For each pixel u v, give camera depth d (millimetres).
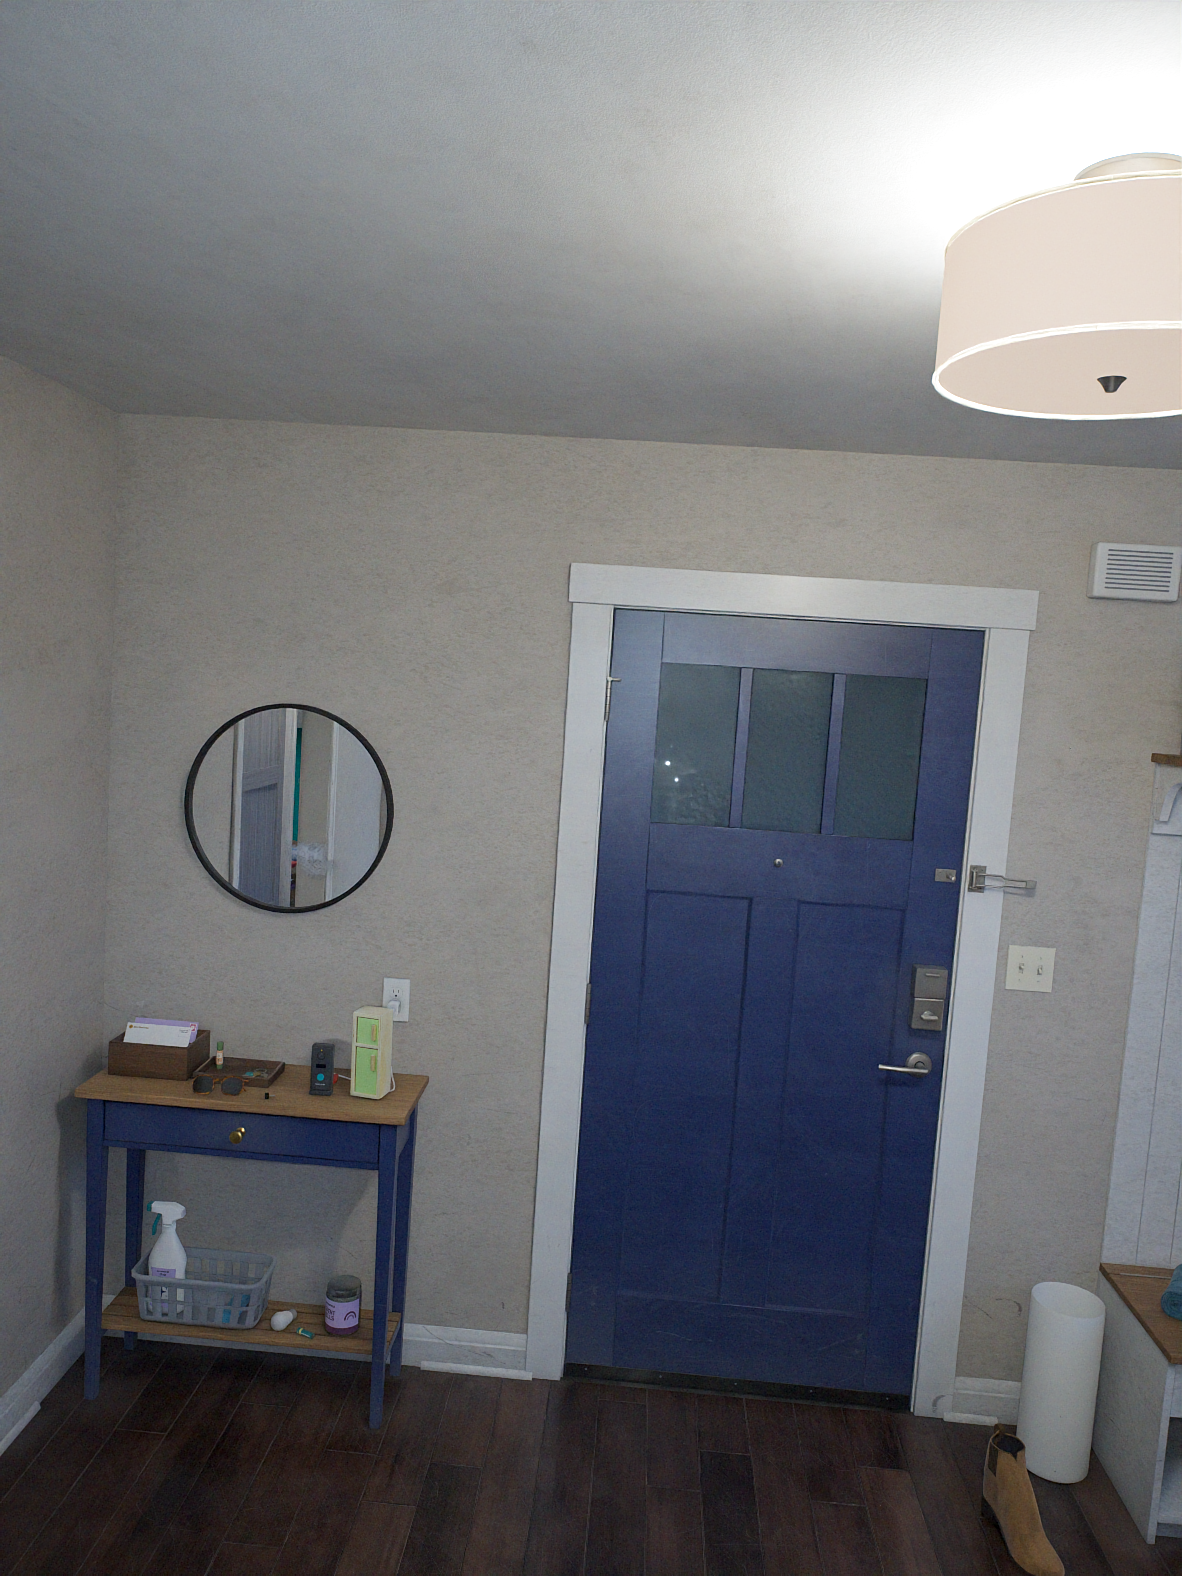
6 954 2573
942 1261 2971
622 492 2859
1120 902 2877
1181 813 2819
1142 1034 2892
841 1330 3022
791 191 1366
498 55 1107
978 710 2855
